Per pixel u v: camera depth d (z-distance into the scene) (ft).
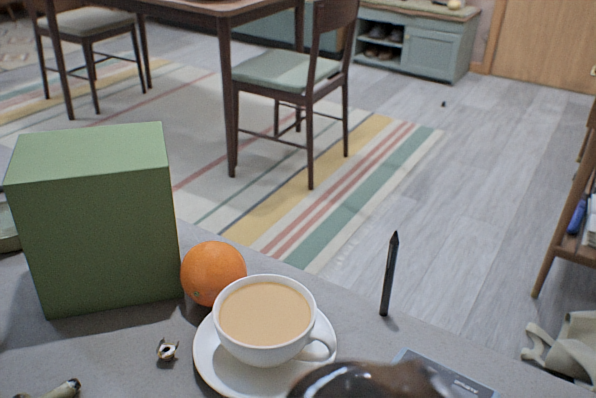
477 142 9.089
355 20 7.261
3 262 2.149
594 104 4.579
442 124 9.679
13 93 10.193
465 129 9.527
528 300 5.778
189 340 1.835
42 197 1.638
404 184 7.800
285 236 6.597
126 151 1.784
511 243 6.653
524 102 10.744
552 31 11.017
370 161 8.344
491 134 9.385
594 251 5.364
